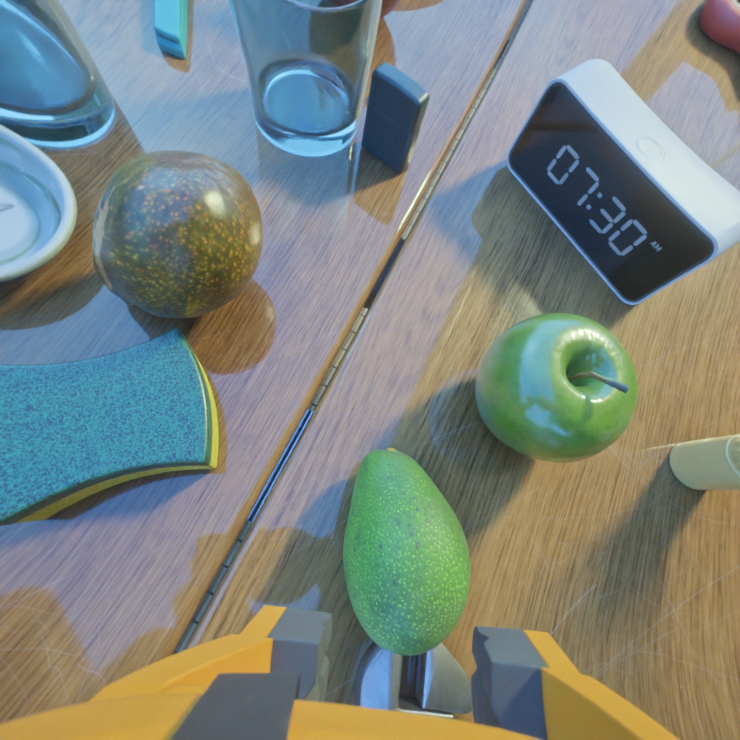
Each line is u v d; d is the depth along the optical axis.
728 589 0.248
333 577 0.213
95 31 0.292
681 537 0.253
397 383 0.251
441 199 0.299
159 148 0.275
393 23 0.348
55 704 0.184
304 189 0.283
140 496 0.209
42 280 0.235
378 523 0.177
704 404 0.286
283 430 0.230
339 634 0.206
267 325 0.248
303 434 0.233
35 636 0.189
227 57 0.308
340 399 0.241
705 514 0.260
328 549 0.216
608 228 0.280
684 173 0.248
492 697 0.071
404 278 0.274
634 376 0.199
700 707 0.228
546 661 0.073
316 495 0.223
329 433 0.234
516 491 0.244
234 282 0.196
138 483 0.211
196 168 0.176
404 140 0.274
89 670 0.187
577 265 0.303
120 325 0.234
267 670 0.073
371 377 0.249
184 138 0.280
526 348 0.196
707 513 0.261
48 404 0.191
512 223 0.304
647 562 0.245
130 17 0.301
